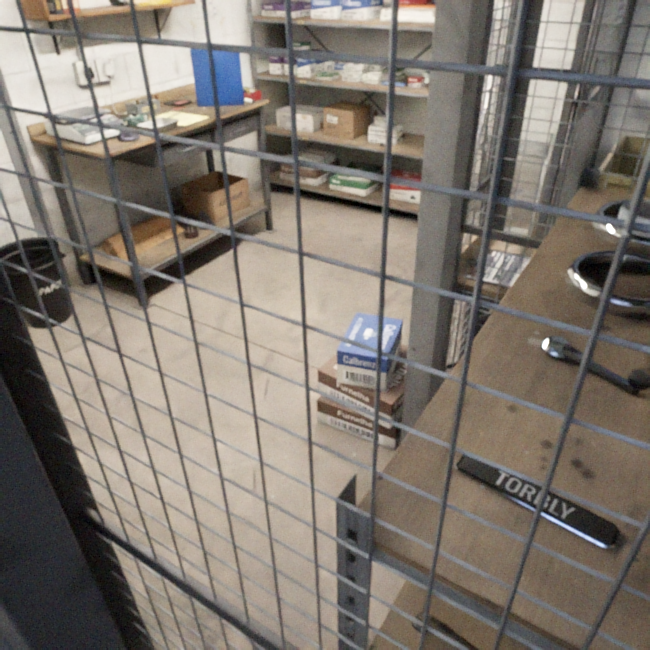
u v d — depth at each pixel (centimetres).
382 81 379.8
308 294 327.6
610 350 74.6
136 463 221.7
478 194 23.5
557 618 45.1
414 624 79.9
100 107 318.2
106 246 324.7
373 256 366.4
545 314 82.2
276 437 232.2
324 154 452.0
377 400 32.8
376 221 413.0
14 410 56.0
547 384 69.1
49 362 277.5
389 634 79.3
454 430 30.5
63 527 66.2
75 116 281.7
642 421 63.5
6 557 60.4
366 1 353.3
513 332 78.5
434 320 176.1
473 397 67.4
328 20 365.5
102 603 76.4
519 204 22.7
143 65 29.8
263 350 282.7
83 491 73.1
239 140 431.1
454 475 57.5
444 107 141.2
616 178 279.8
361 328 223.8
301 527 195.9
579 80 19.4
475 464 58.1
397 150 385.4
